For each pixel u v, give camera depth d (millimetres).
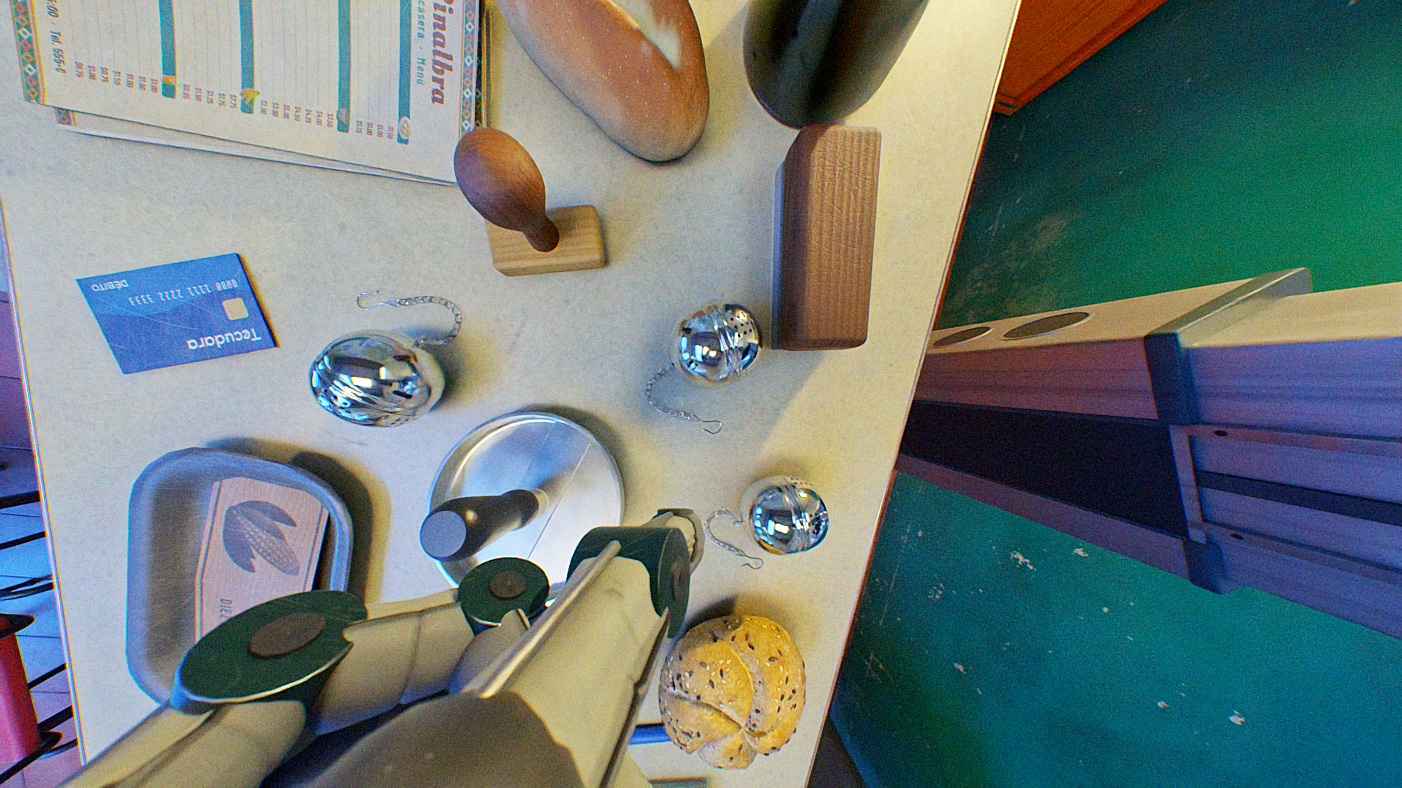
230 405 175
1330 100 499
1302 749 452
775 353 195
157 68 143
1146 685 590
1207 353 216
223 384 173
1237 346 205
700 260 183
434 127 154
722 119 172
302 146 151
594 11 119
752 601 223
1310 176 506
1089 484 316
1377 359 167
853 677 1298
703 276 184
